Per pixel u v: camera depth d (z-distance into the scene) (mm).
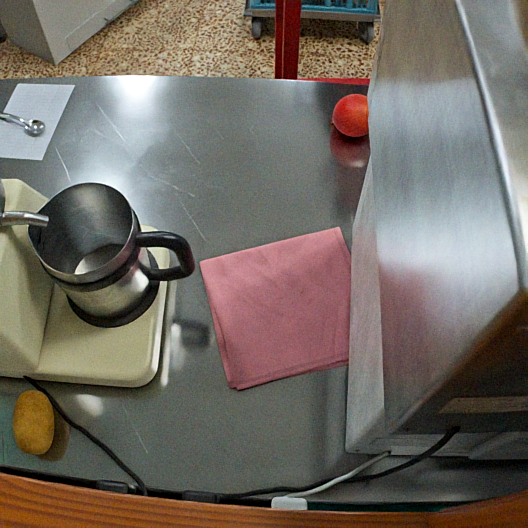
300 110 947
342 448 688
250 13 2064
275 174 883
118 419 702
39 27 1965
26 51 2196
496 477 665
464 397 312
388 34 452
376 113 516
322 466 677
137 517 384
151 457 680
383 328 453
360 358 615
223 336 748
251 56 2151
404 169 393
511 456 590
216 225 839
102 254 743
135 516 385
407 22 378
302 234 833
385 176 467
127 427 698
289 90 970
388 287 440
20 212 569
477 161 240
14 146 914
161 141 915
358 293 682
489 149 225
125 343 691
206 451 685
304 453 685
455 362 264
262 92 967
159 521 383
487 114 228
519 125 223
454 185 275
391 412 402
